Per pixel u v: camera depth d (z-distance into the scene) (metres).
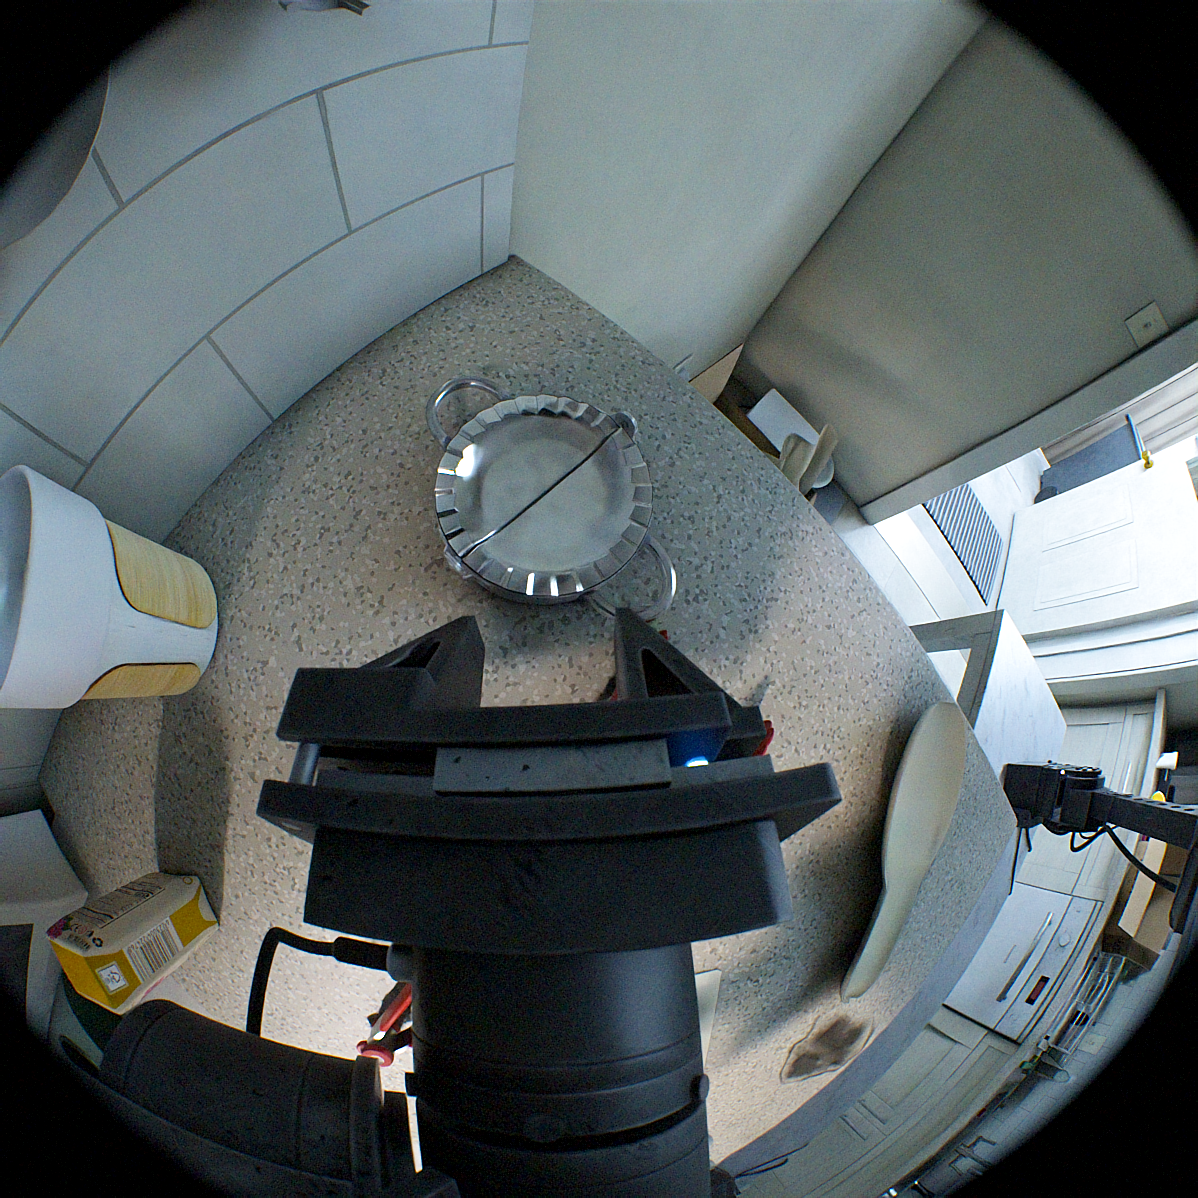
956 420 0.837
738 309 0.815
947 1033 0.457
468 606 0.189
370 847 0.059
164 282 0.078
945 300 0.633
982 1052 0.300
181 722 0.153
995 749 0.415
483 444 0.186
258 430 0.181
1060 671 0.942
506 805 0.062
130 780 0.137
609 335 0.229
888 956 0.177
